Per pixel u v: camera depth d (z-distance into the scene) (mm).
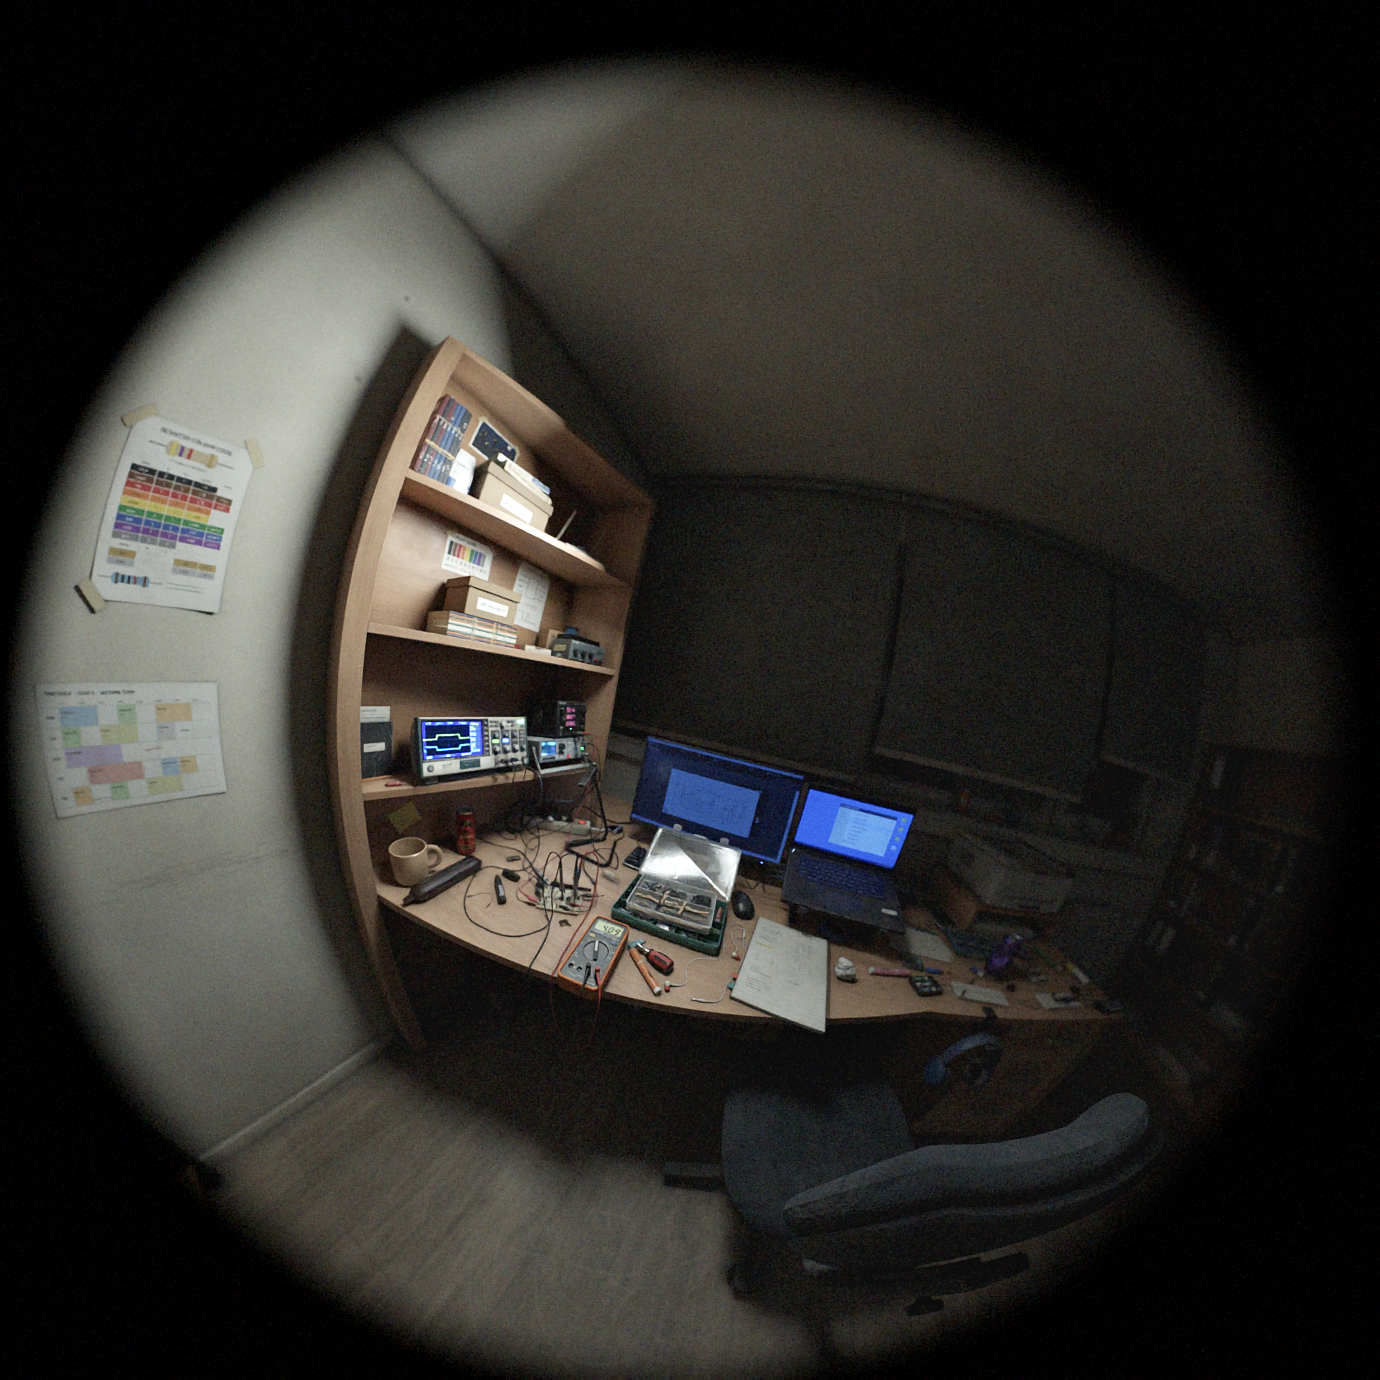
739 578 1278
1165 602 540
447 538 577
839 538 1126
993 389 403
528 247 257
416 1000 636
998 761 959
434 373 313
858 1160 267
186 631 157
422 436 373
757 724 1292
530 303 425
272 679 315
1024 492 673
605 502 980
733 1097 427
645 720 1458
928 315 305
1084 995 345
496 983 822
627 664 1474
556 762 992
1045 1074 311
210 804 217
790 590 1212
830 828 872
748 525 1247
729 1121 375
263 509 216
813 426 826
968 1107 388
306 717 389
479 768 691
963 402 494
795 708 1238
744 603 1278
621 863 926
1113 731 731
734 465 1158
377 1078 403
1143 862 627
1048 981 436
